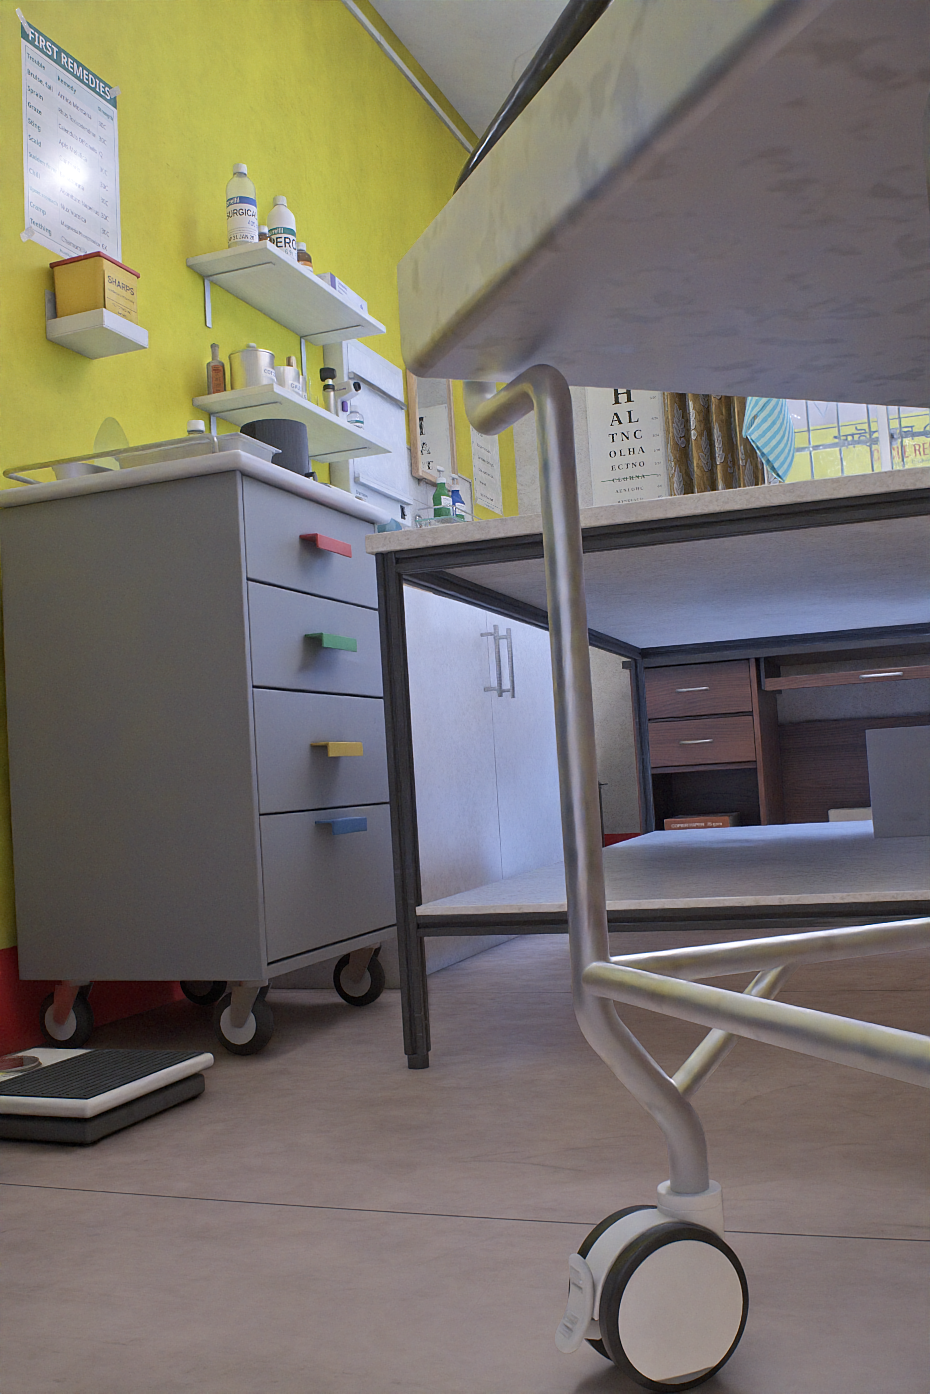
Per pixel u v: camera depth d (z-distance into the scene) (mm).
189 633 2015
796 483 1693
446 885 2758
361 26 3867
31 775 2111
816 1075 1655
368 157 3843
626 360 926
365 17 3868
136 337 2407
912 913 1647
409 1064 1849
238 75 3118
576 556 868
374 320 3277
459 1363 895
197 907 1995
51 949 2087
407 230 4096
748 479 4531
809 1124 1434
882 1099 1516
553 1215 1191
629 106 620
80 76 2507
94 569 2080
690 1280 834
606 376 961
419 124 4271
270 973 1973
